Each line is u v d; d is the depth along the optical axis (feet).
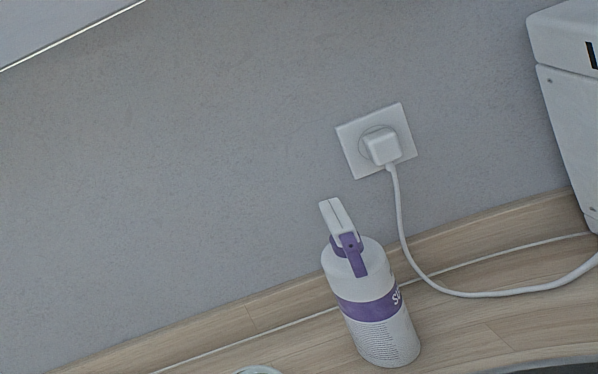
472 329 2.348
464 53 2.339
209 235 2.668
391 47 2.336
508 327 2.306
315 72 2.380
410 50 2.339
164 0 2.287
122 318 2.847
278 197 2.589
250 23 2.313
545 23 2.072
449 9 2.278
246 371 2.563
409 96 2.408
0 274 2.772
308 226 2.638
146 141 2.507
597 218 2.374
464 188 2.551
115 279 2.768
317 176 2.548
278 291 2.700
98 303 2.819
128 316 2.842
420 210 2.595
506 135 2.459
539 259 2.499
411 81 2.385
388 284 2.221
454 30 2.307
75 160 2.548
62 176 2.578
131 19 2.317
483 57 2.343
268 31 2.323
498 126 2.446
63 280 2.777
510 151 2.484
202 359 2.816
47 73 2.406
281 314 2.738
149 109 2.454
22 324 2.874
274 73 2.385
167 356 2.844
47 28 1.263
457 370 2.240
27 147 2.531
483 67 2.358
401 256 2.610
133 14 2.309
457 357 2.279
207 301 2.799
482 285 2.491
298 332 2.695
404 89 2.397
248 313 2.741
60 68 2.397
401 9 2.282
